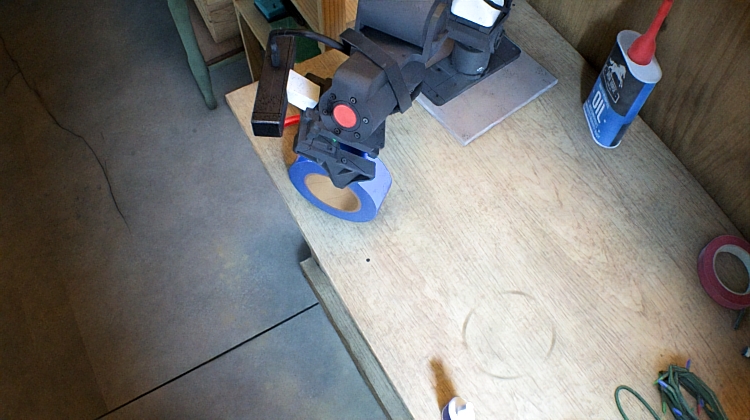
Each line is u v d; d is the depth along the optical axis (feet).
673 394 2.175
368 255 2.547
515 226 2.635
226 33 5.903
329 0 2.941
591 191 2.738
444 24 1.677
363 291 2.466
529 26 3.277
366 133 1.652
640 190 2.750
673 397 2.188
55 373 4.926
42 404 4.776
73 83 6.617
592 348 2.362
